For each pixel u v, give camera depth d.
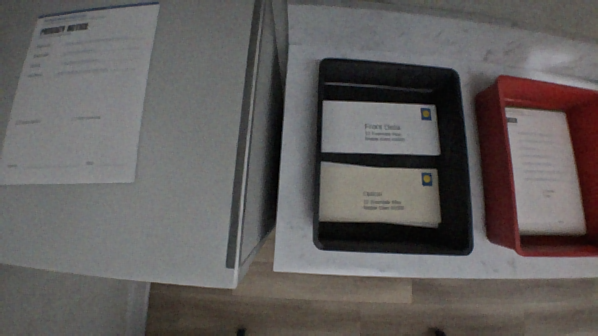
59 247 0.206
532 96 0.355
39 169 0.218
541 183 0.343
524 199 0.338
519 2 0.272
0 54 0.244
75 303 0.741
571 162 0.349
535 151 0.352
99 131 0.225
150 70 0.238
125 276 0.203
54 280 0.665
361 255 0.331
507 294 1.155
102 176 0.217
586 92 0.319
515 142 0.354
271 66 0.358
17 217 0.211
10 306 0.535
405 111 0.354
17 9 0.255
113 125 0.226
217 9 0.252
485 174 0.343
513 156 0.350
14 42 0.246
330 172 0.345
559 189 0.341
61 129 0.225
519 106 0.372
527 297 1.151
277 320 1.131
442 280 1.168
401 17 0.309
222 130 0.227
